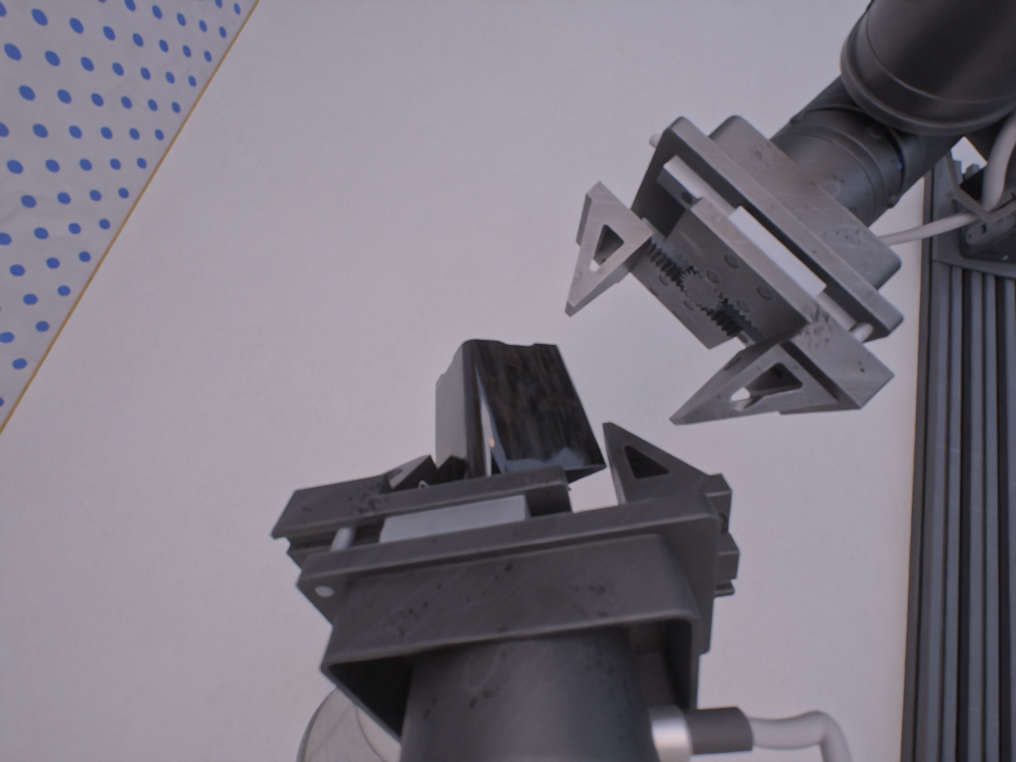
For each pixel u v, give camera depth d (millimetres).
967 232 543
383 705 110
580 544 97
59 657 480
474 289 595
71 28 512
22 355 551
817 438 535
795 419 541
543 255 607
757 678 467
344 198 637
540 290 593
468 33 721
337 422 548
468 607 91
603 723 77
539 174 644
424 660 94
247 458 537
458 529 108
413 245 614
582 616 84
